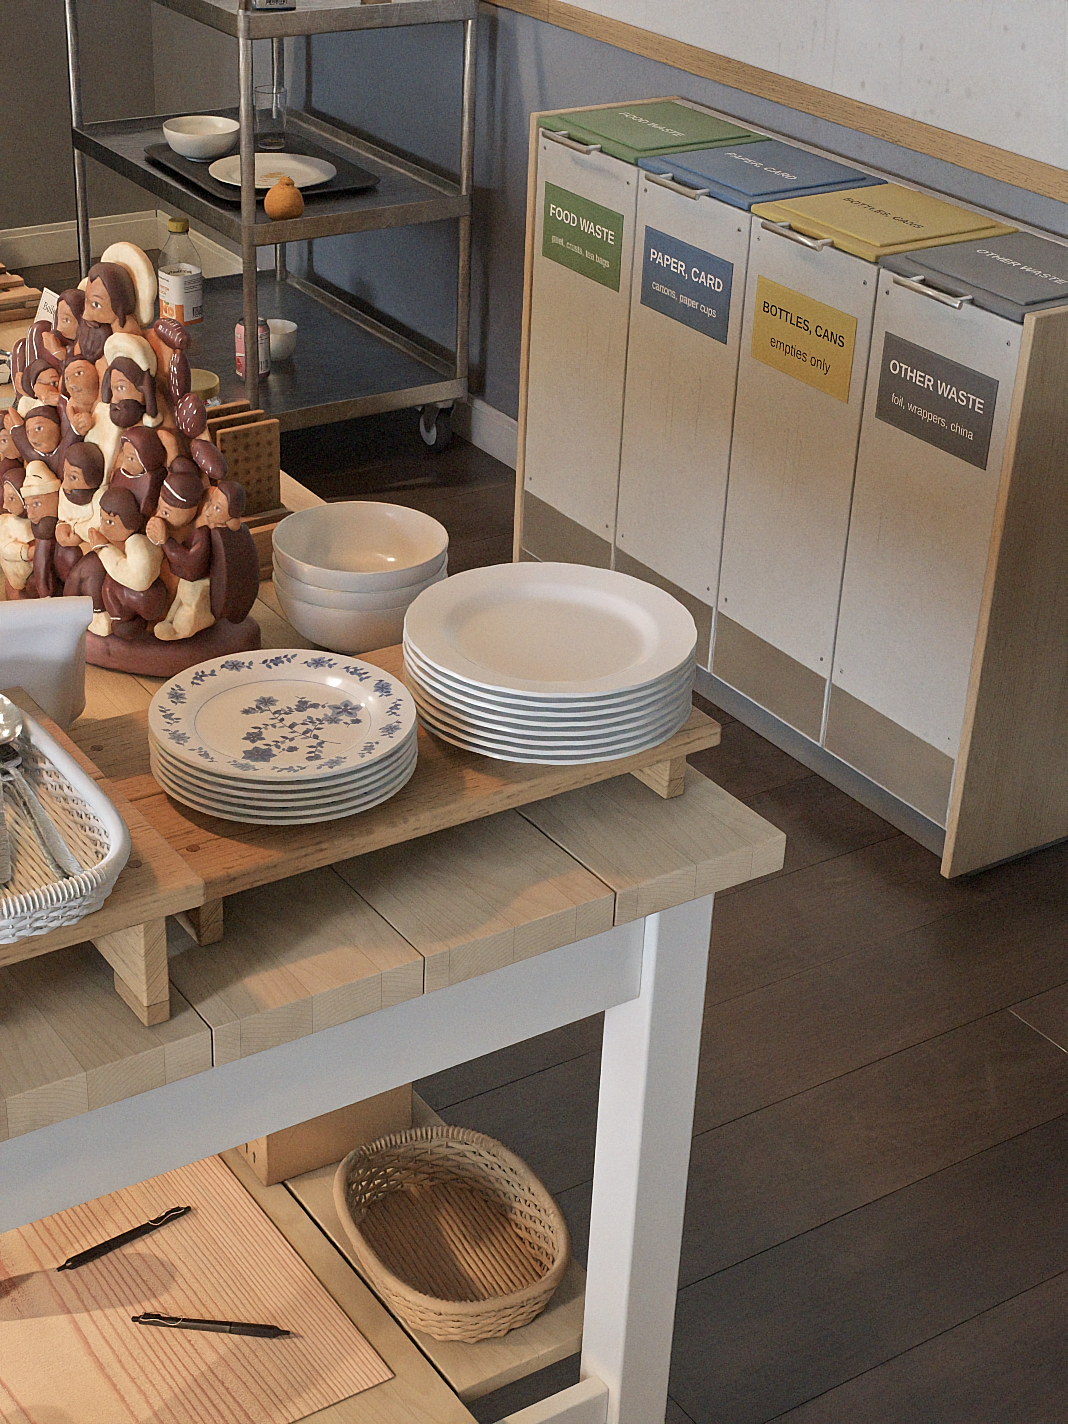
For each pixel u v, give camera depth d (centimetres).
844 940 294.1
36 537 184.4
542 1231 202.9
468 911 156.7
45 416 182.6
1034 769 306.2
